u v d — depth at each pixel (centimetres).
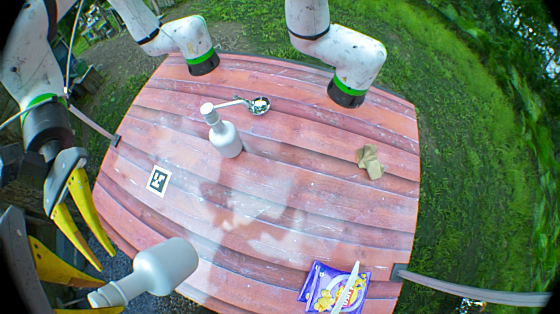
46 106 6.0
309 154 52.3
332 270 34.8
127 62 179.2
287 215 45.8
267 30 188.0
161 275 15.3
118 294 8.4
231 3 233.2
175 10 245.2
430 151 131.9
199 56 55.9
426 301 80.1
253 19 201.2
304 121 56.4
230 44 176.1
